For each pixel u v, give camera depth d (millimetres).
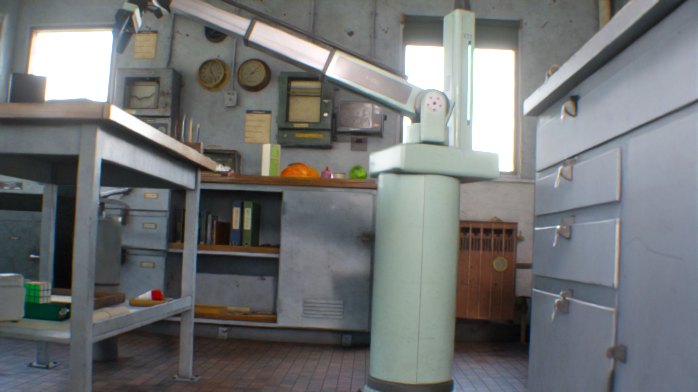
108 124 1759
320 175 4401
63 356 2987
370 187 3881
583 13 4381
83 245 1650
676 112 1067
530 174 4339
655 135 1122
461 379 2975
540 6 4397
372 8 4448
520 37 4383
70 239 4267
